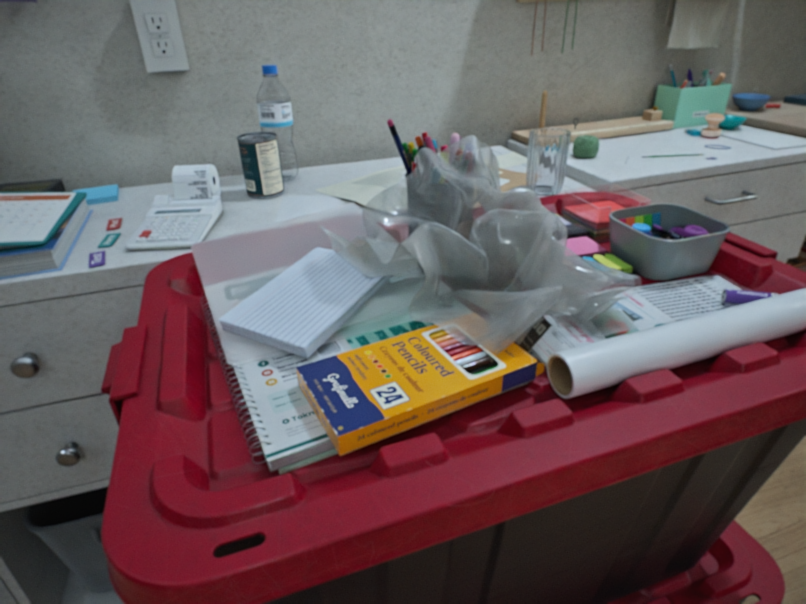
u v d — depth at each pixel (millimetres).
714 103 1316
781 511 1192
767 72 1461
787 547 1114
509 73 1213
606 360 413
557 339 489
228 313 493
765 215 1145
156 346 489
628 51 1288
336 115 1128
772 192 1119
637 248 597
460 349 442
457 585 471
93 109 977
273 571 298
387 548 322
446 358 428
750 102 1349
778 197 1132
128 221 839
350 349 474
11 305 677
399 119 1178
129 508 329
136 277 704
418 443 359
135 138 1022
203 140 1064
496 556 452
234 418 418
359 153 1183
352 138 1162
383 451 354
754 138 1186
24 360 685
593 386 412
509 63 1202
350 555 314
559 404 389
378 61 1105
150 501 334
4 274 668
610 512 478
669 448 378
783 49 1442
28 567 932
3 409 737
